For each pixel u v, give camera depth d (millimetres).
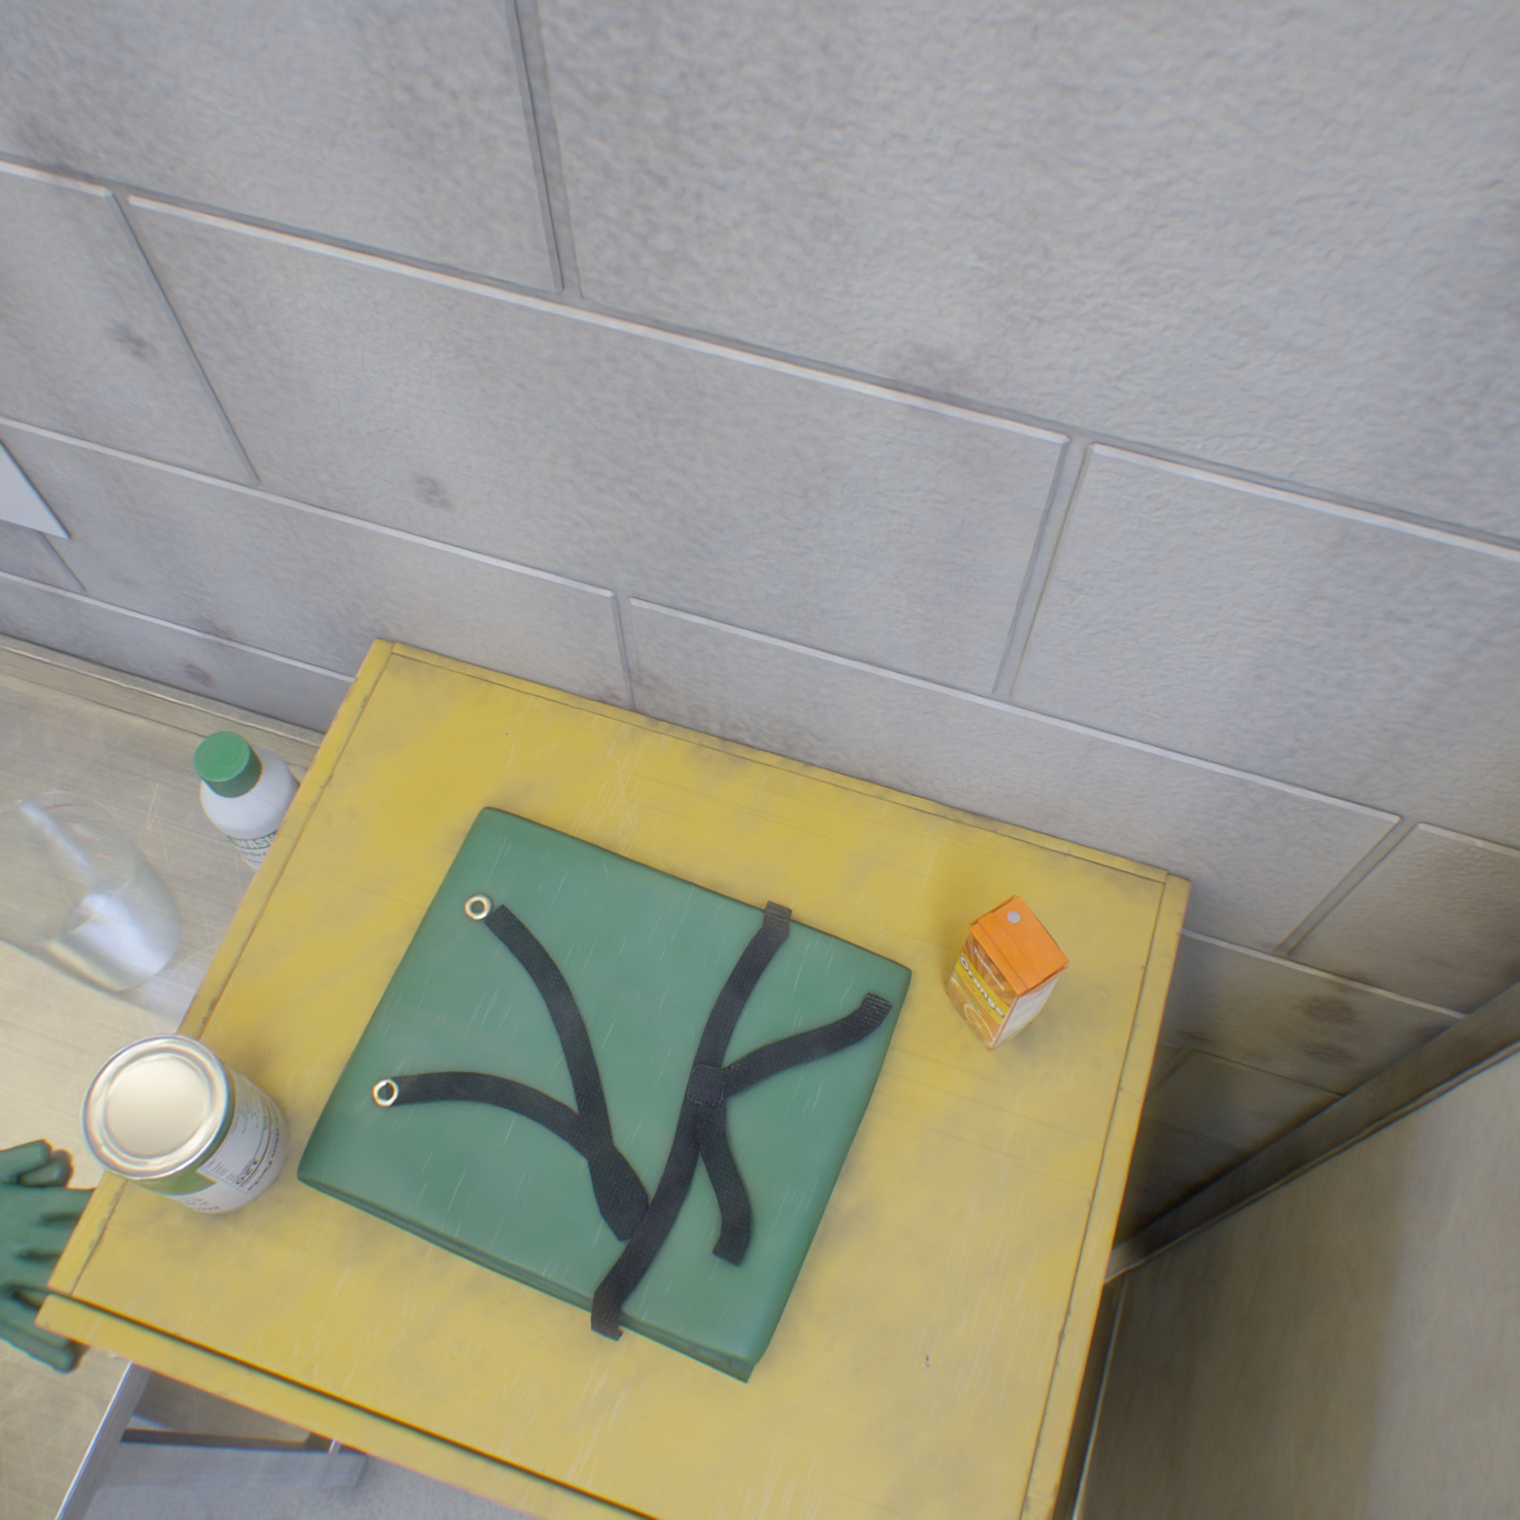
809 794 966
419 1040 877
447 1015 884
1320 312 521
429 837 955
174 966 1202
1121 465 625
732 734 978
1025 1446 799
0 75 640
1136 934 922
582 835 955
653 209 583
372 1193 838
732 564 794
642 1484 793
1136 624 721
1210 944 1022
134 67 609
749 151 542
